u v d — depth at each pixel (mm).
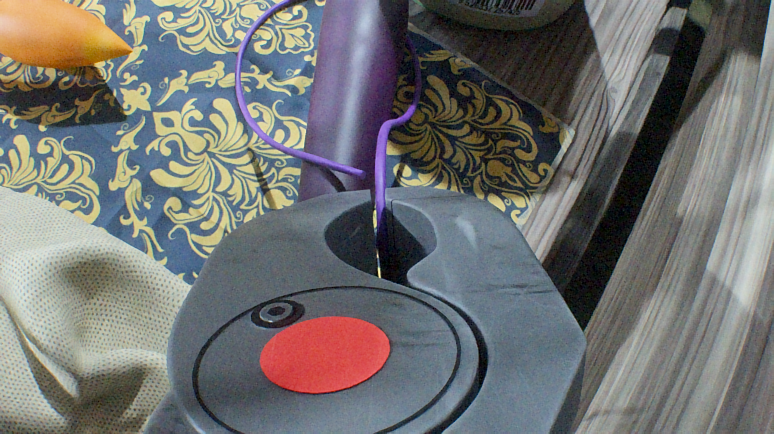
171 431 77
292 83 310
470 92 324
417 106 316
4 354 215
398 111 313
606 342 339
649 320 308
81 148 280
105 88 294
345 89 265
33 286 210
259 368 73
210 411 65
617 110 338
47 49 261
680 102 1401
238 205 282
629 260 391
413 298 88
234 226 278
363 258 145
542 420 60
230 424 63
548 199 308
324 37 283
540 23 343
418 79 311
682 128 442
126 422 229
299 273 99
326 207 140
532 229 301
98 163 279
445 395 66
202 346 79
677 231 334
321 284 95
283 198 286
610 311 366
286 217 131
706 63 468
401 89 318
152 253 267
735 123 373
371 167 259
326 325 82
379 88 272
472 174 306
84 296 238
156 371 235
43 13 257
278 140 297
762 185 152
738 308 130
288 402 67
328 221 123
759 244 136
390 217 146
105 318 247
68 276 227
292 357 75
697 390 126
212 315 87
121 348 246
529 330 77
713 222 339
